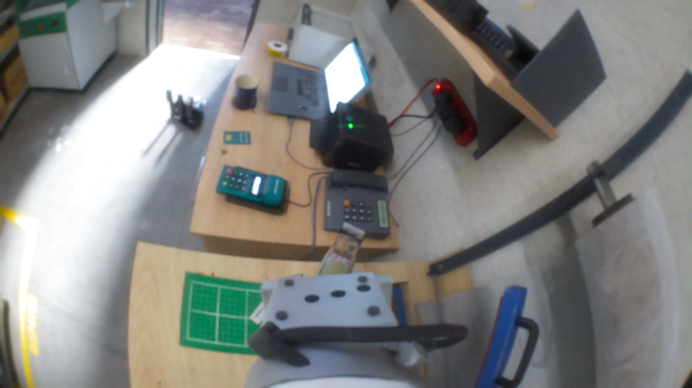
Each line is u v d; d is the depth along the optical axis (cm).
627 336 8.5
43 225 63.3
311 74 101.5
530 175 42.4
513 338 23.3
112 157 108.9
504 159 49.3
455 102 61.2
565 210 29.6
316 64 107.0
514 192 45.7
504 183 48.6
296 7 158.0
